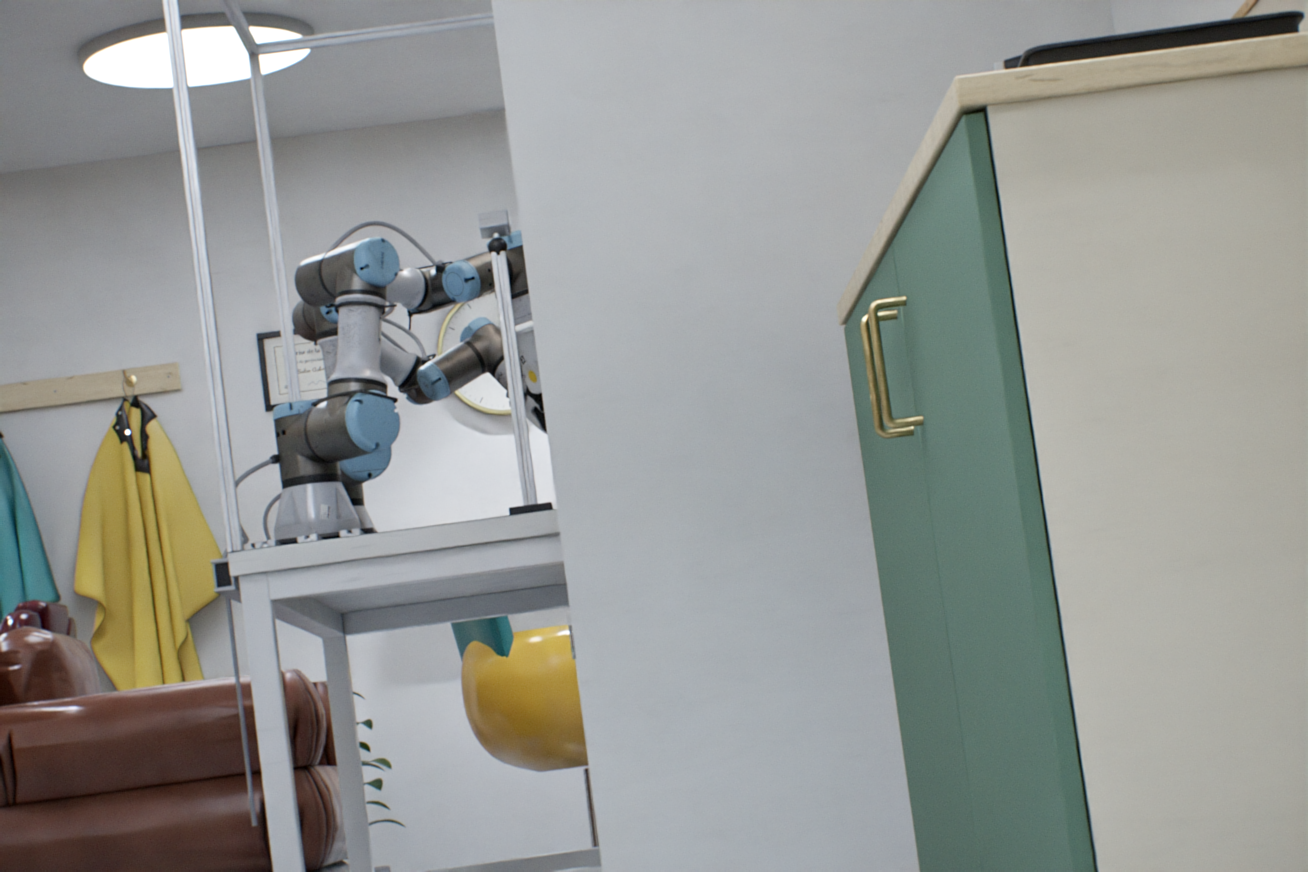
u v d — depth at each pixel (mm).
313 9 7585
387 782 8770
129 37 7500
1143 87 2495
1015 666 2599
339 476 4572
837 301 3787
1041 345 2470
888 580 3537
